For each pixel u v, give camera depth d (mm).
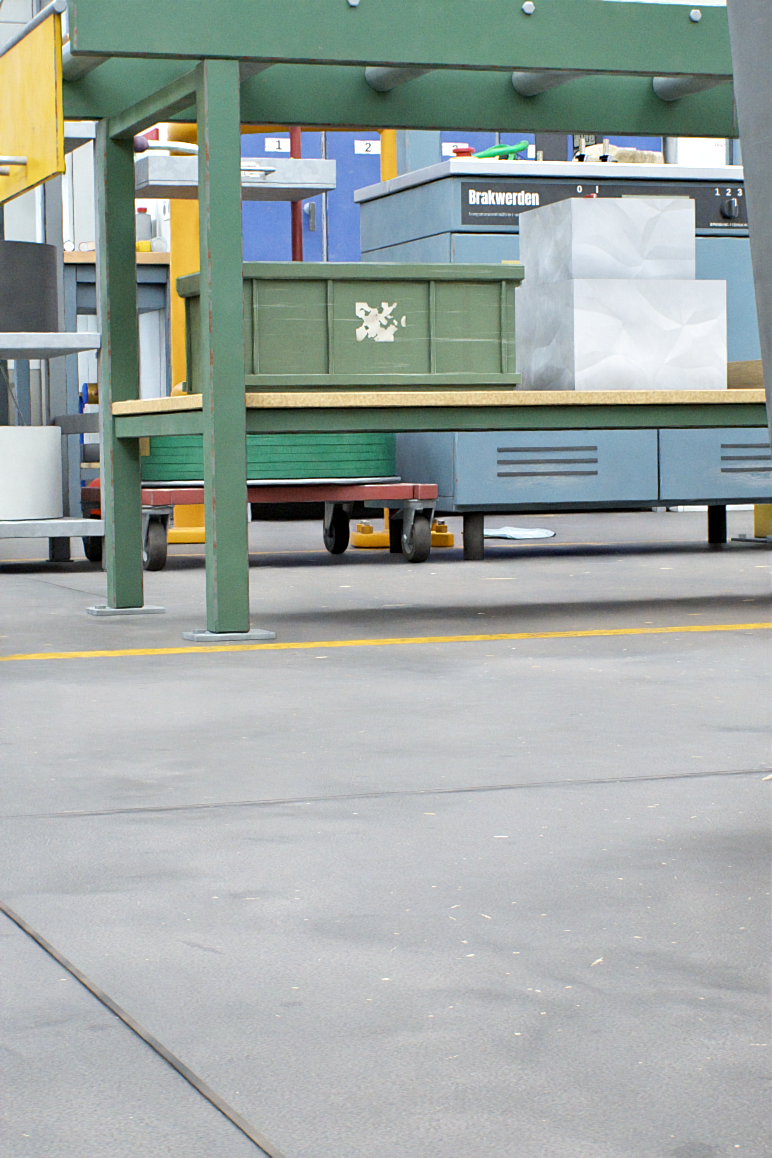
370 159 8079
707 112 3839
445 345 3283
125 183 3532
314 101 3635
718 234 5191
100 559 5326
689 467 5192
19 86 3197
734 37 1601
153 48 2974
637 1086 896
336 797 1652
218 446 3026
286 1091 896
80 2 2943
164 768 1817
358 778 1745
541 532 6304
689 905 1245
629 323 3391
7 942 1178
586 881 1318
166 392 8507
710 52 3211
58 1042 976
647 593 3863
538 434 5078
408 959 1124
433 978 1083
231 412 3030
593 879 1324
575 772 1759
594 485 5124
